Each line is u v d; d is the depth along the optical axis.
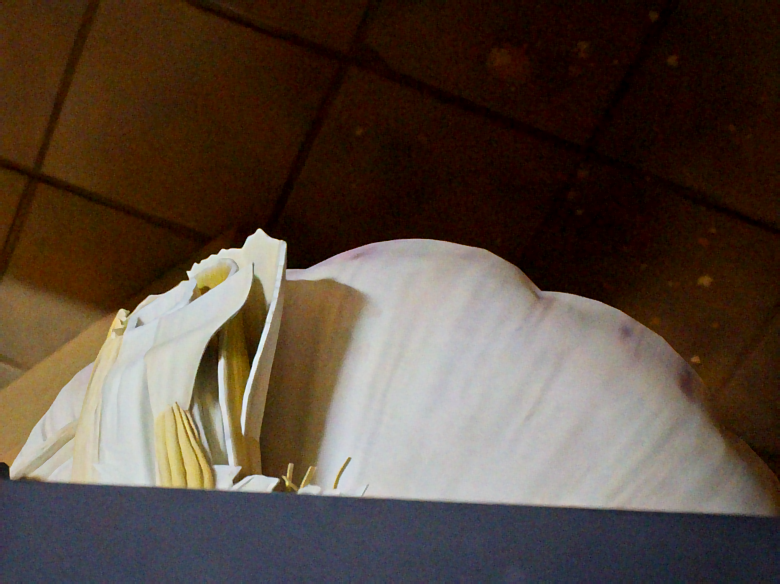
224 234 1.267
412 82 1.183
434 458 0.091
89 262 1.314
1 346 1.375
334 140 1.217
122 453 0.085
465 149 1.202
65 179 1.277
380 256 0.103
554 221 1.220
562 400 0.092
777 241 1.196
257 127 1.222
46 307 1.346
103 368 0.091
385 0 1.151
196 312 0.087
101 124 1.245
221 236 1.269
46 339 1.363
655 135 1.169
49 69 1.228
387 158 1.217
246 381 0.087
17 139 1.265
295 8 1.166
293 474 0.093
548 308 0.100
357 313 0.096
